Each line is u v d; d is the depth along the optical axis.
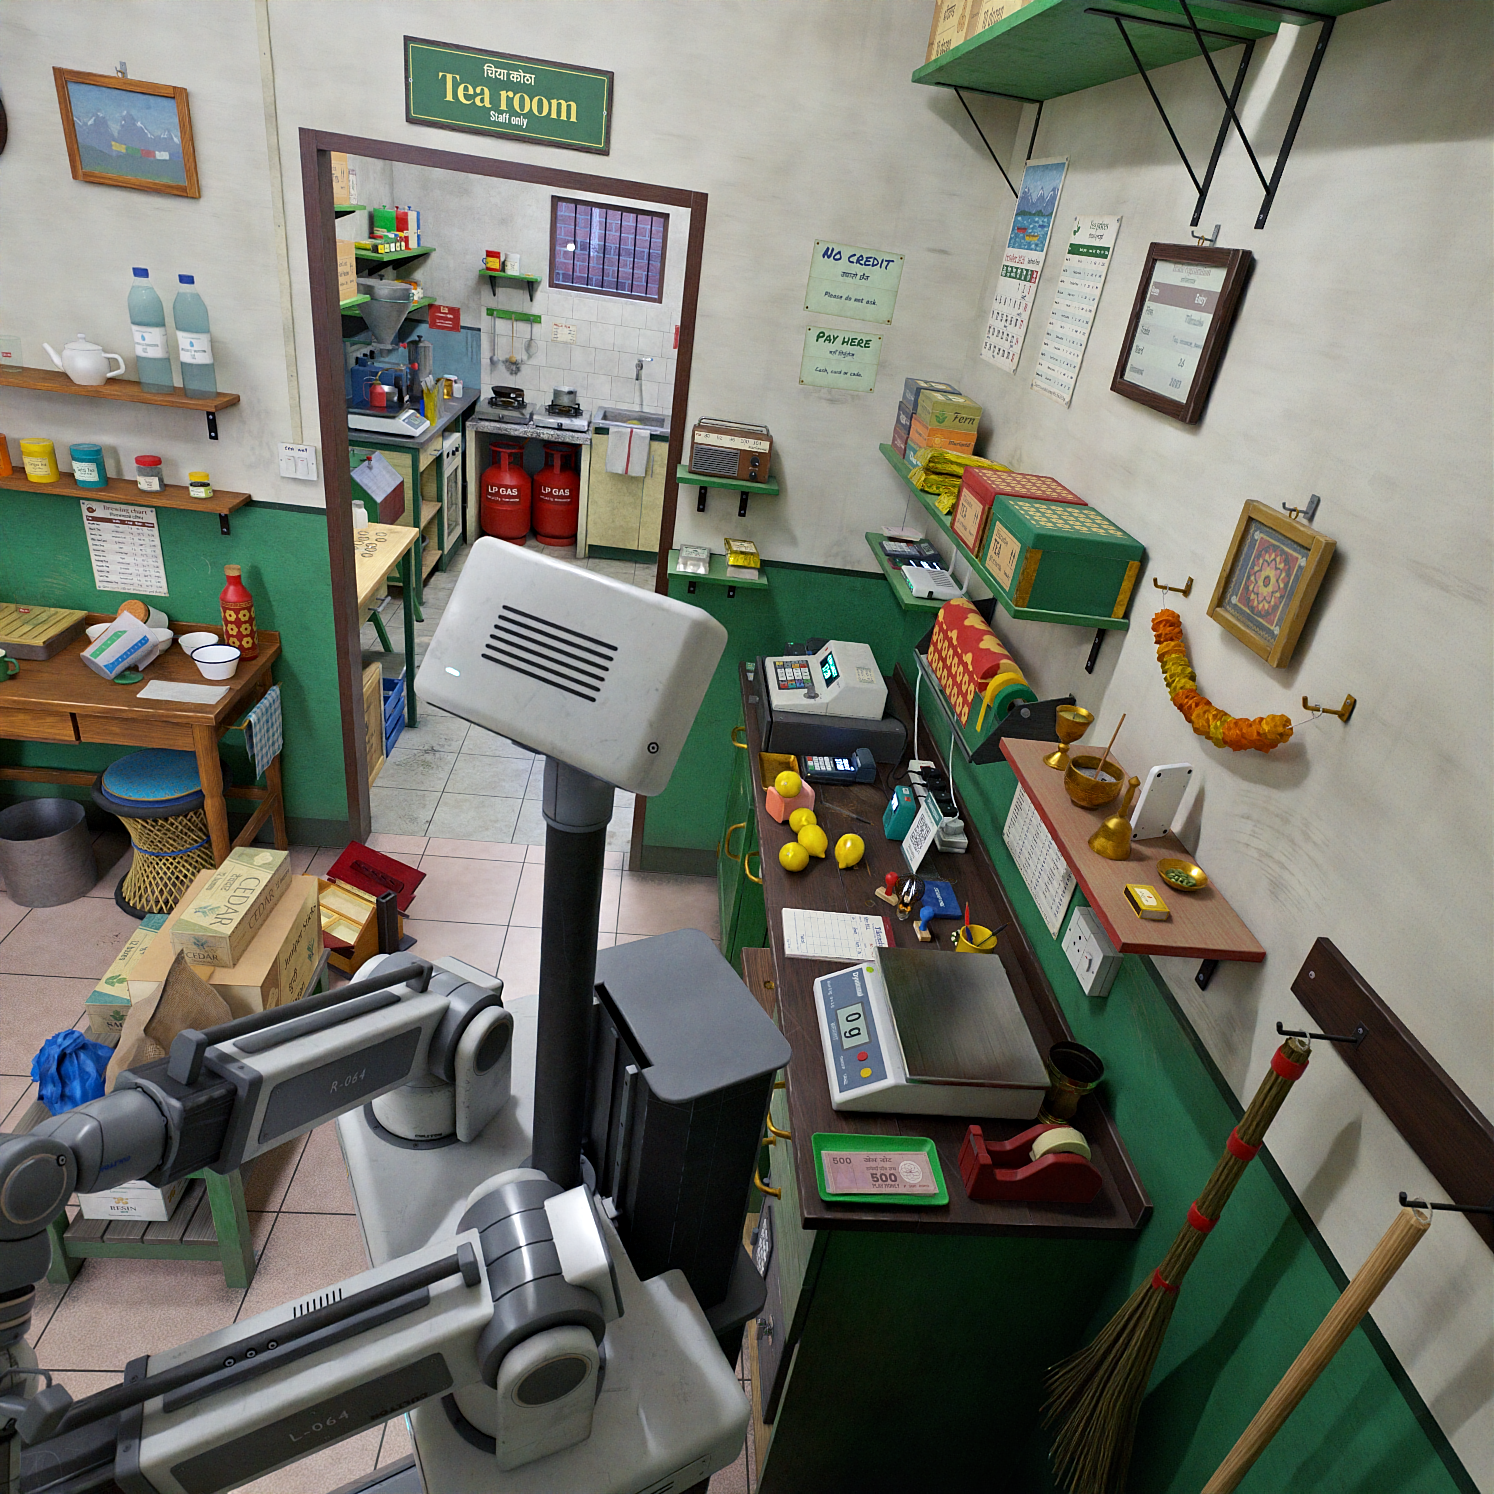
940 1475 1.738
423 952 2.924
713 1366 0.926
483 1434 0.849
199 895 1.978
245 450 2.663
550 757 0.714
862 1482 1.733
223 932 1.895
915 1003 1.601
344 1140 1.099
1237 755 1.298
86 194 2.353
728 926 2.841
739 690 3.111
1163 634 1.413
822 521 2.858
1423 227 1.057
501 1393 0.760
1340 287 1.181
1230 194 1.438
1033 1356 1.566
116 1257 1.946
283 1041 0.859
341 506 2.759
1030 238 2.233
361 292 4.522
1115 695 1.646
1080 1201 1.434
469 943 2.986
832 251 2.510
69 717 2.526
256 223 2.404
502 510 6.072
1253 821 1.252
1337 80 1.222
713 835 3.378
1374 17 1.165
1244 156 1.411
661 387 6.229
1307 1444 1.062
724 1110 0.965
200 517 2.744
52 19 2.188
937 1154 1.478
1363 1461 0.985
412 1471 1.538
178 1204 1.993
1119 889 1.272
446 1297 0.789
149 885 2.876
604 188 2.408
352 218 4.974
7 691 2.484
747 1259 1.209
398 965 1.077
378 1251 0.983
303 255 2.444
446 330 5.995
